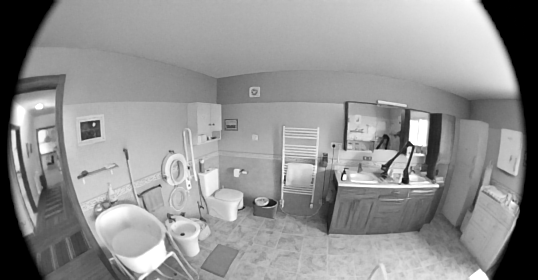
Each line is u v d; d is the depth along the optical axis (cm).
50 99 90.8
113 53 79.3
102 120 84.5
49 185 151.5
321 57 156.6
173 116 174.9
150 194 135.9
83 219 59.4
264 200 268.4
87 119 69.5
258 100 242.9
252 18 86.2
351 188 174.8
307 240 190.5
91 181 75.1
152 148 147.5
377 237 170.3
